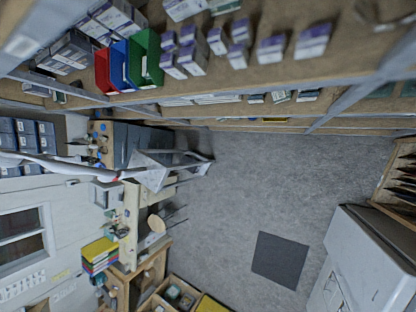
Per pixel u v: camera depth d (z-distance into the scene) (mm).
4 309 1294
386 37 262
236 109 765
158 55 485
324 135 1258
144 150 1267
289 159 1416
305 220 1421
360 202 1203
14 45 286
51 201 1396
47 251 1534
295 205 1446
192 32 359
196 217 2107
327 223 1336
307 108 616
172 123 1451
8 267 1336
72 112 1325
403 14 250
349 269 873
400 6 250
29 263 1394
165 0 412
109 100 717
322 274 1274
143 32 458
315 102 600
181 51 381
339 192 1262
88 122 1457
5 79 994
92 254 1637
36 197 1300
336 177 1258
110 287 1807
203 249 2126
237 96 699
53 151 1244
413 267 595
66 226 1553
